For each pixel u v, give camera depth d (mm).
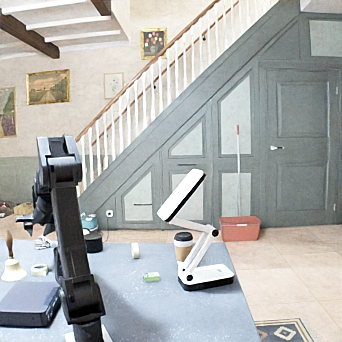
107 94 4759
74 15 3446
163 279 887
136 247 1042
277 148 3573
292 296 2077
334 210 3673
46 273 923
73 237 579
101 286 845
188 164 3679
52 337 597
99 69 4734
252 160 3675
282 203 3718
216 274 851
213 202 3762
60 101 4802
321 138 3592
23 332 608
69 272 558
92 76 4753
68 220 583
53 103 4840
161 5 4559
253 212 3748
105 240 3500
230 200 3751
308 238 3280
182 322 662
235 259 2840
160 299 770
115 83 4734
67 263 560
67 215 585
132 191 3809
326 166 3638
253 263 2721
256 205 3736
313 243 3112
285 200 3711
